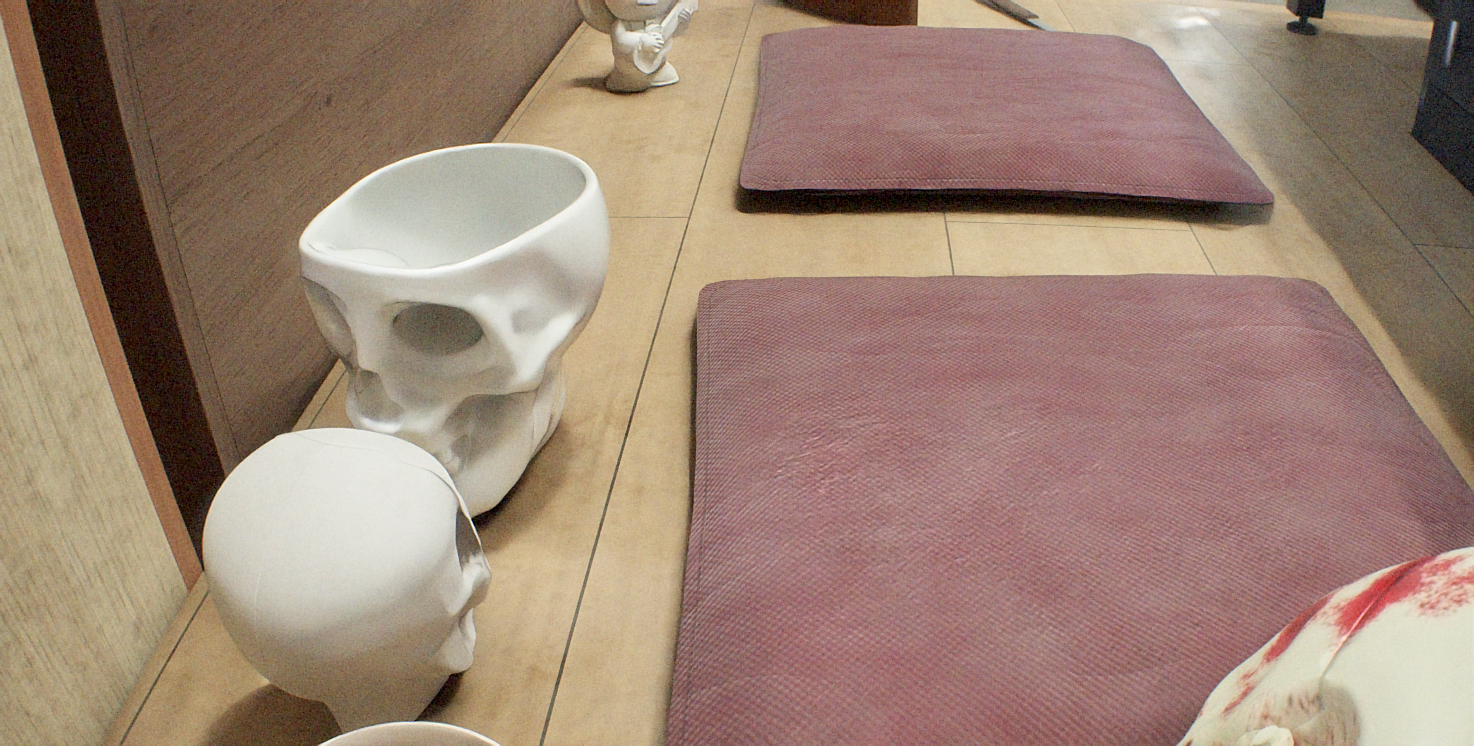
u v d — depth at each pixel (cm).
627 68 109.6
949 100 94.6
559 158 58.7
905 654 43.7
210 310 55.9
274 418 63.5
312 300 54.1
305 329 67.2
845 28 113.6
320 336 69.4
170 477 58.4
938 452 54.3
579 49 124.7
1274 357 60.3
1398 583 29.9
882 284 68.6
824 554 48.7
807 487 52.6
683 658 46.8
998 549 48.6
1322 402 56.7
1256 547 47.5
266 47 59.9
